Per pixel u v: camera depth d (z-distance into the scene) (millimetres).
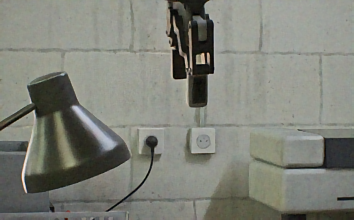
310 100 3297
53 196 3106
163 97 3175
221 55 3215
